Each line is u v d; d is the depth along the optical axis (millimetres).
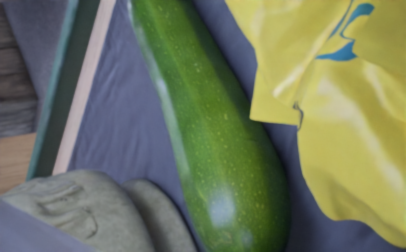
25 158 1463
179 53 537
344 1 421
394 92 375
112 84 716
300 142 402
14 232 62
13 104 3935
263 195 480
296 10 422
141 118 678
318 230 497
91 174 651
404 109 375
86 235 599
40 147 842
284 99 424
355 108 376
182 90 521
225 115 506
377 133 371
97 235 600
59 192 625
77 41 744
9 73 4014
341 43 386
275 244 479
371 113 376
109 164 747
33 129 4104
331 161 395
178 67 531
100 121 750
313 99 387
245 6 431
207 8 567
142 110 675
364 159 375
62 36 744
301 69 425
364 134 373
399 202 365
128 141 706
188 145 503
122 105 706
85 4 713
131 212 615
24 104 3962
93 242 597
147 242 603
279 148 519
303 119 392
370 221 424
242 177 482
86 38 745
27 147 1475
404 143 374
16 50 4093
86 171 659
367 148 372
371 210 399
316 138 393
